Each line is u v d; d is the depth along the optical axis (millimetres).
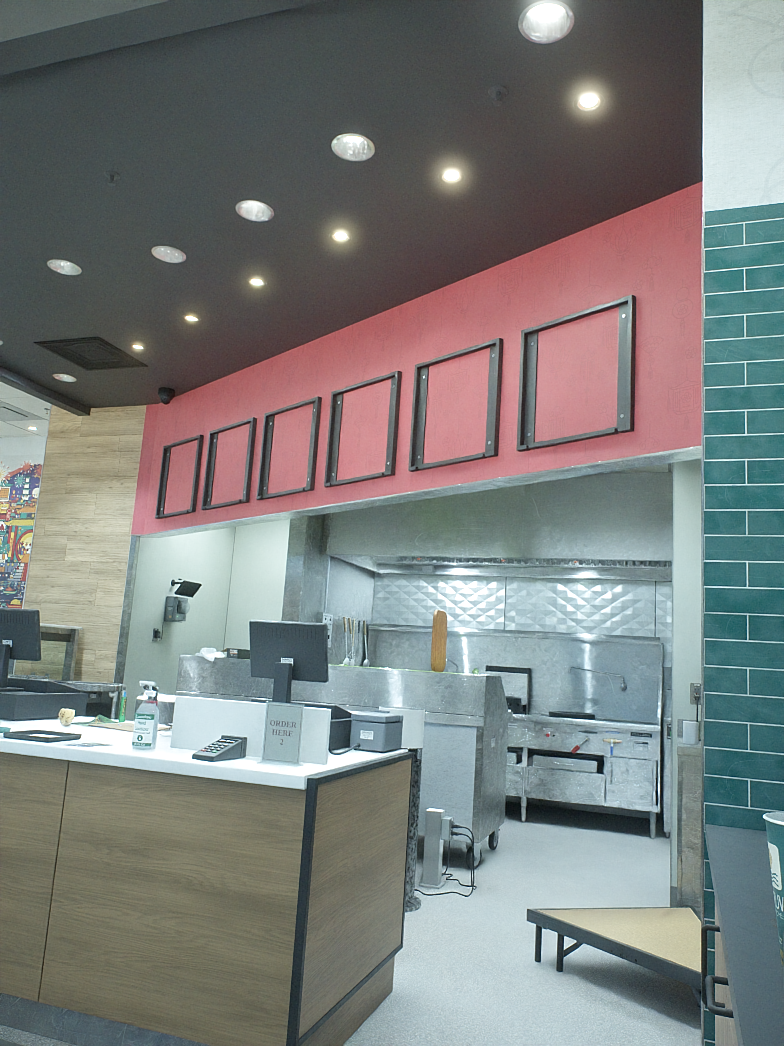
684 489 4641
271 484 5546
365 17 2684
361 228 3998
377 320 4964
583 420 3701
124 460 7130
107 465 7181
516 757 6564
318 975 2297
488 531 6505
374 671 5156
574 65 2836
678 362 3389
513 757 6561
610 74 2868
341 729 2992
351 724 3009
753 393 2071
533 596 7701
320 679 2981
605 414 3617
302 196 3753
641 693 7114
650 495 6143
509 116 3119
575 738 6419
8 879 2571
